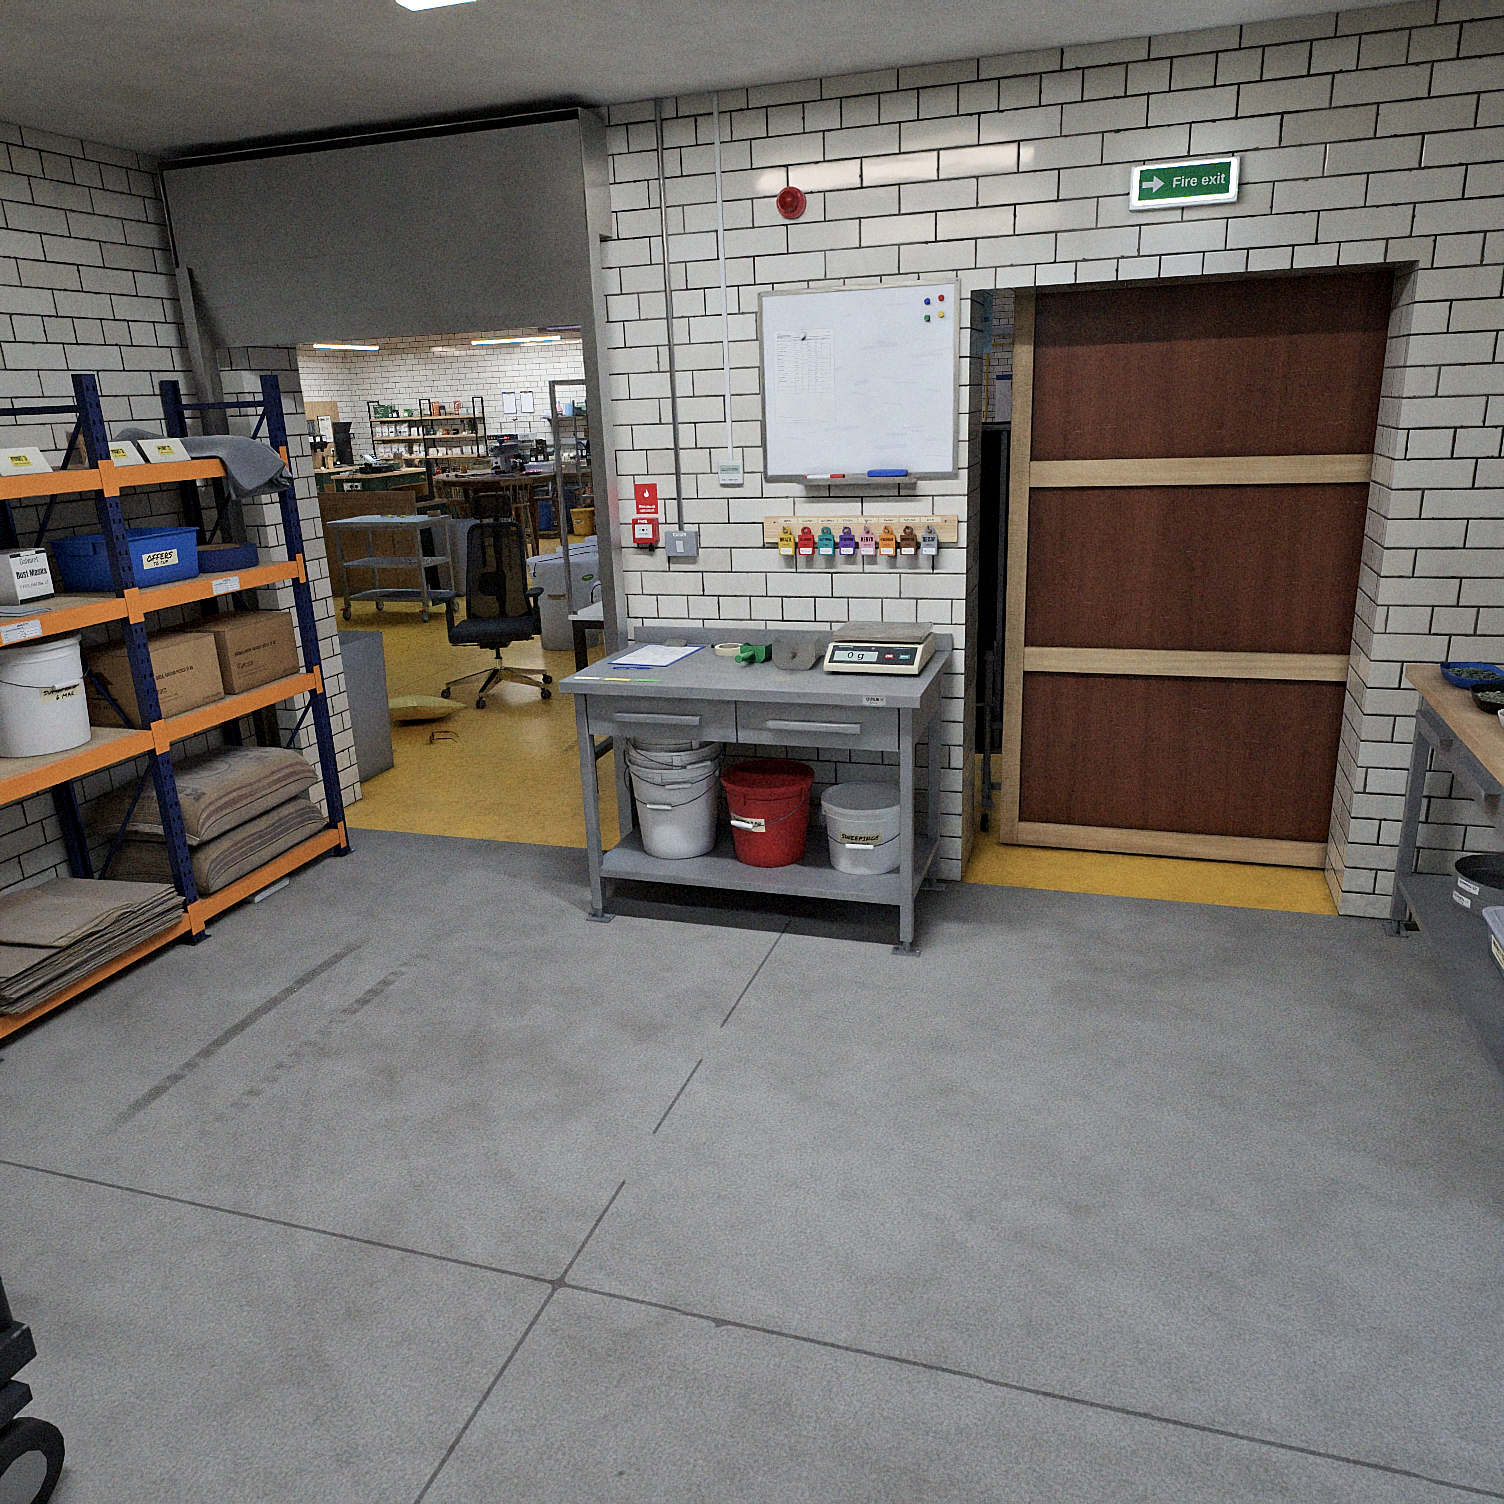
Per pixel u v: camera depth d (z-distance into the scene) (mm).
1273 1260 2394
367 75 3395
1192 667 4177
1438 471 3429
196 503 4552
